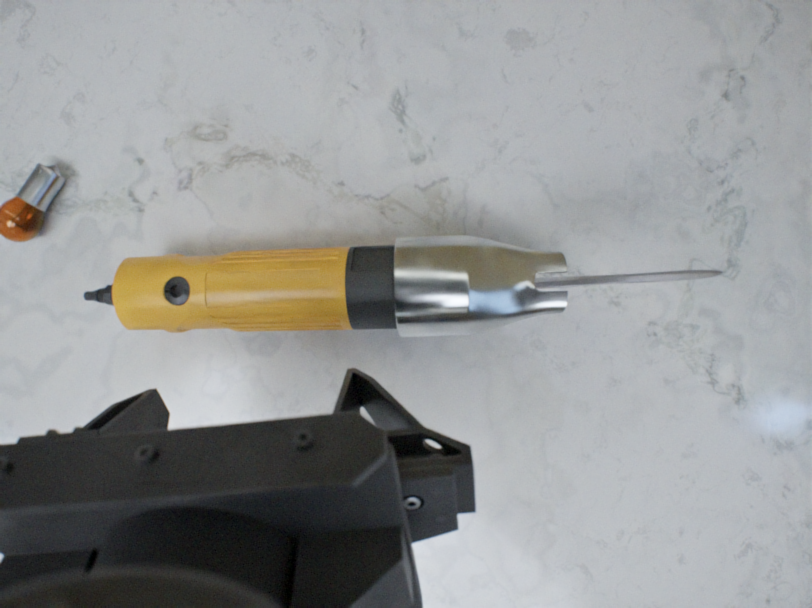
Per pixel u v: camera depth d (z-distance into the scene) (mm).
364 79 284
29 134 292
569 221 278
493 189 280
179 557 119
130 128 290
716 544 274
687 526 274
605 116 278
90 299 268
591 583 277
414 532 161
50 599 52
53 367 291
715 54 275
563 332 278
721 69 275
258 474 115
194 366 287
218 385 286
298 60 285
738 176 274
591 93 278
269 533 133
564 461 278
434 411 281
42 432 291
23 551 142
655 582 275
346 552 132
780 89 273
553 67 279
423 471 147
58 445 129
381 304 235
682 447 275
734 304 274
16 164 293
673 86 276
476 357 280
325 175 284
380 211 283
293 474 114
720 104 275
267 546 130
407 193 282
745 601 273
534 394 278
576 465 277
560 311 238
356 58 284
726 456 274
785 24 273
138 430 184
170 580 59
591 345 277
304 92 285
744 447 273
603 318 277
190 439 126
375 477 124
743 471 273
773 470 272
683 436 275
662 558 275
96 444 128
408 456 166
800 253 272
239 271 243
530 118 279
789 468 272
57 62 292
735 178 274
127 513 131
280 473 114
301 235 285
